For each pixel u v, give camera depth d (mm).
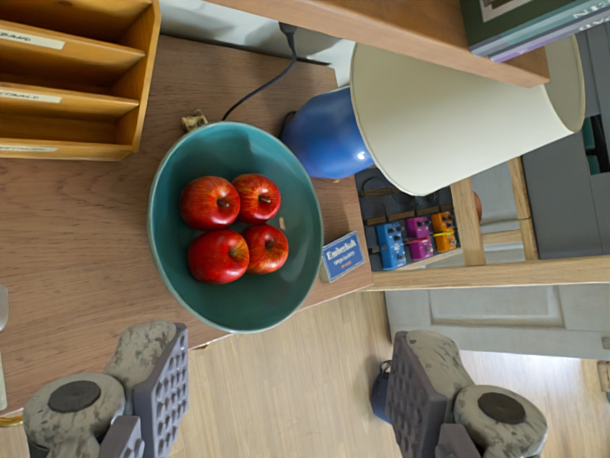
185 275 599
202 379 1523
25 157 504
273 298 671
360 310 2140
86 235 543
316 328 1924
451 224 1380
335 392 1954
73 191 539
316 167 741
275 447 1697
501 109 495
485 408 76
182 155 593
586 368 4375
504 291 1852
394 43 254
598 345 1623
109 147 521
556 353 1724
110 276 557
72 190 539
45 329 500
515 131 511
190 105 668
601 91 750
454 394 82
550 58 614
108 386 77
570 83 598
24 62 478
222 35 710
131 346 89
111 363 85
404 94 538
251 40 747
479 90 495
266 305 659
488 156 556
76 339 521
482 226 1895
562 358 3950
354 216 902
